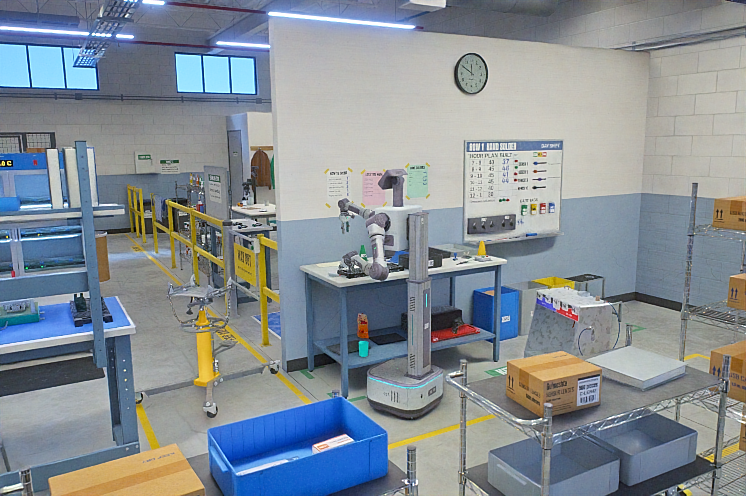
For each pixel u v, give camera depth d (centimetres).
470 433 373.0
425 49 496.5
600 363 231.6
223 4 1194.9
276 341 551.8
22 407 418.8
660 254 643.8
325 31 451.3
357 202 485.5
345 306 414.2
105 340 289.8
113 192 1234.0
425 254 386.3
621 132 627.9
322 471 151.9
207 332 433.7
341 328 416.3
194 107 1289.0
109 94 1204.5
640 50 638.3
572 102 587.2
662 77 622.5
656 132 634.4
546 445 183.4
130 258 969.2
